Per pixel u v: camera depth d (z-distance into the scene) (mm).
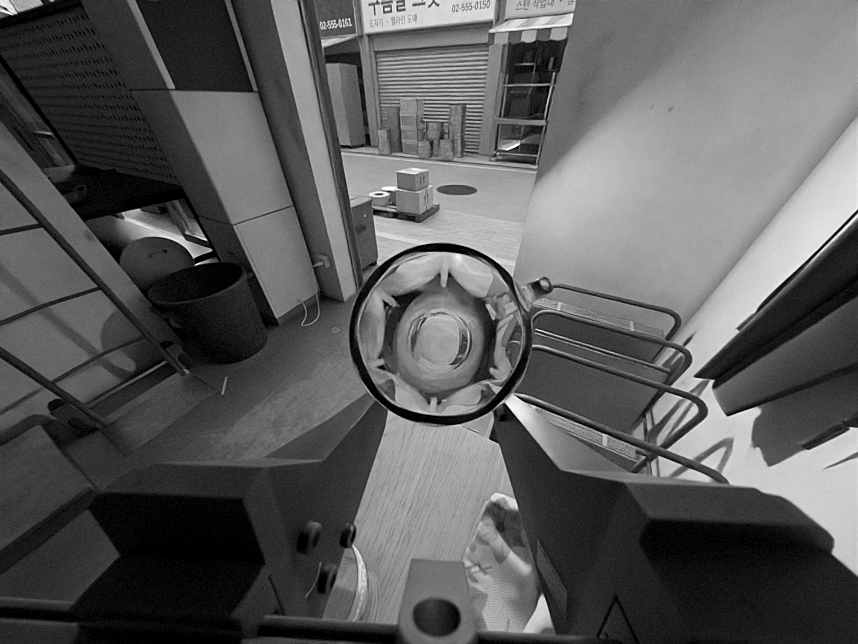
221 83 1195
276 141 1500
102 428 1279
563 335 1123
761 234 819
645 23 704
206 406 1378
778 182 750
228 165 1311
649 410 1114
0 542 868
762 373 536
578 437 850
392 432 412
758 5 618
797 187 740
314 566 68
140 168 2155
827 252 428
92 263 1264
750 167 759
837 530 425
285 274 1773
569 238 1081
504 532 312
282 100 1336
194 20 1065
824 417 495
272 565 52
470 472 368
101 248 1275
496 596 274
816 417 507
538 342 1077
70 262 1207
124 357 1468
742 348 568
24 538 899
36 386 1229
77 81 1873
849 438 449
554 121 900
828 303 456
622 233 988
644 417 999
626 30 725
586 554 57
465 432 412
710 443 737
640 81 764
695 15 663
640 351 1012
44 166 3562
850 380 475
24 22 1770
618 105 810
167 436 1256
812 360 470
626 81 776
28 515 924
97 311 1326
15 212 1051
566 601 64
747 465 610
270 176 1500
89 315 1307
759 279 765
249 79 1280
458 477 363
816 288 459
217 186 1298
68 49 1719
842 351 439
